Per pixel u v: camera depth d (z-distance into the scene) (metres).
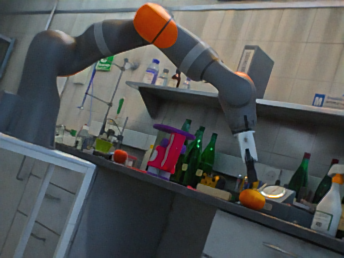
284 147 2.209
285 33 2.404
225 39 2.664
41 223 2.172
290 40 2.371
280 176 2.119
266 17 2.518
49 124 1.681
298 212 1.580
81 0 3.840
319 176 2.054
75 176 2.112
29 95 1.649
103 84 3.294
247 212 1.435
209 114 2.573
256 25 2.546
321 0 2.322
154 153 1.935
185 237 2.336
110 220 2.154
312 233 1.283
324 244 1.253
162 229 2.435
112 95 3.189
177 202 2.437
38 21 4.223
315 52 2.255
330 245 1.242
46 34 1.663
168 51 1.555
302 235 1.300
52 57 1.649
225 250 1.491
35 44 1.649
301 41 2.326
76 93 3.480
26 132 1.614
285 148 2.204
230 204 1.484
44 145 1.652
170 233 2.406
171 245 2.378
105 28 1.621
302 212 1.602
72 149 2.121
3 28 4.667
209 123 2.554
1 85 4.318
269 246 1.355
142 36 1.584
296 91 2.259
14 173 2.458
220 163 2.360
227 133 2.453
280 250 1.329
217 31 2.725
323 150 2.078
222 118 2.506
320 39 2.259
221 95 1.523
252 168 1.494
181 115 2.710
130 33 1.654
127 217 2.231
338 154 2.028
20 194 2.361
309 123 2.150
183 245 2.329
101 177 2.068
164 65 2.936
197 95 2.383
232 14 2.688
